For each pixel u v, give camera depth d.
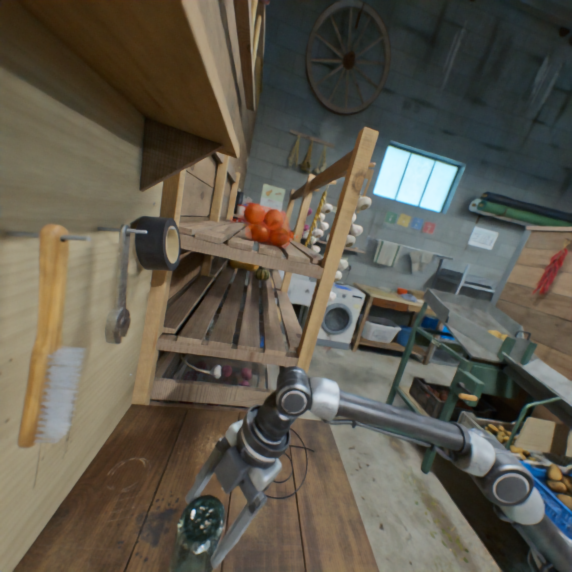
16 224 0.279
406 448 2.080
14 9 0.249
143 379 0.780
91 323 0.447
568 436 1.471
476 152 3.716
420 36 3.267
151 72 0.294
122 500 0.530
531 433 1.434
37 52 0.273
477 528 1.645
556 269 1.890
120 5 0.203
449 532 1.568
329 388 0.330
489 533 1.640
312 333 0.825
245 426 0.331
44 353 0.295
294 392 0.311
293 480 0.643
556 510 1.347
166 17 0.199
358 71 3.189
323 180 1.129
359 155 0.708
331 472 0.690
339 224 0.747
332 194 3.566
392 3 3.145
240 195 2.287
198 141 0.503
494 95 3.564
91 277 0.417
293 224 3.591
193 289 1.194
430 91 3.431
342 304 3.301
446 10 3.246
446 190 3.907
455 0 3.237
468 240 4.046
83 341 0.438
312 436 0.785
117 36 0.246
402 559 1.373
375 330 3.649
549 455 1.724
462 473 2.009
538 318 1.985
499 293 2.284
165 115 0.433
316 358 3.094
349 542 0.557
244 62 1.312
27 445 0.317
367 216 3.717
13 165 0.265
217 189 1.366
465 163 3.732
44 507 0.464
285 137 3.305
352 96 3.307
